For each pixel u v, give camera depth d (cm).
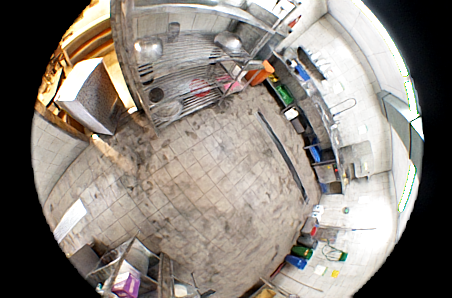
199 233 116.0
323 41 118.8
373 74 64.7
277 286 96.4
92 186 68.3
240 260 122.1
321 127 192.5
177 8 19.5
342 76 134.8
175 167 128.4
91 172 72.0
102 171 82.0
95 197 66.8
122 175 95.5
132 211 89.1
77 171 57.5
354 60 88.8
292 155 232.2
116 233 66.6
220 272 103.1
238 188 156.6
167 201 112.9
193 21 58.6
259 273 122.9
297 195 210.8
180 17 48.1
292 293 62.2
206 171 144.0
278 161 206.0
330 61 137.6
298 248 154.7
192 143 145.6
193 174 135.8
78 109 35.2
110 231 62.7
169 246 93.9
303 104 200.9
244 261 123.6
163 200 111.2
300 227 195.1
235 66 171.9
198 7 23.3
